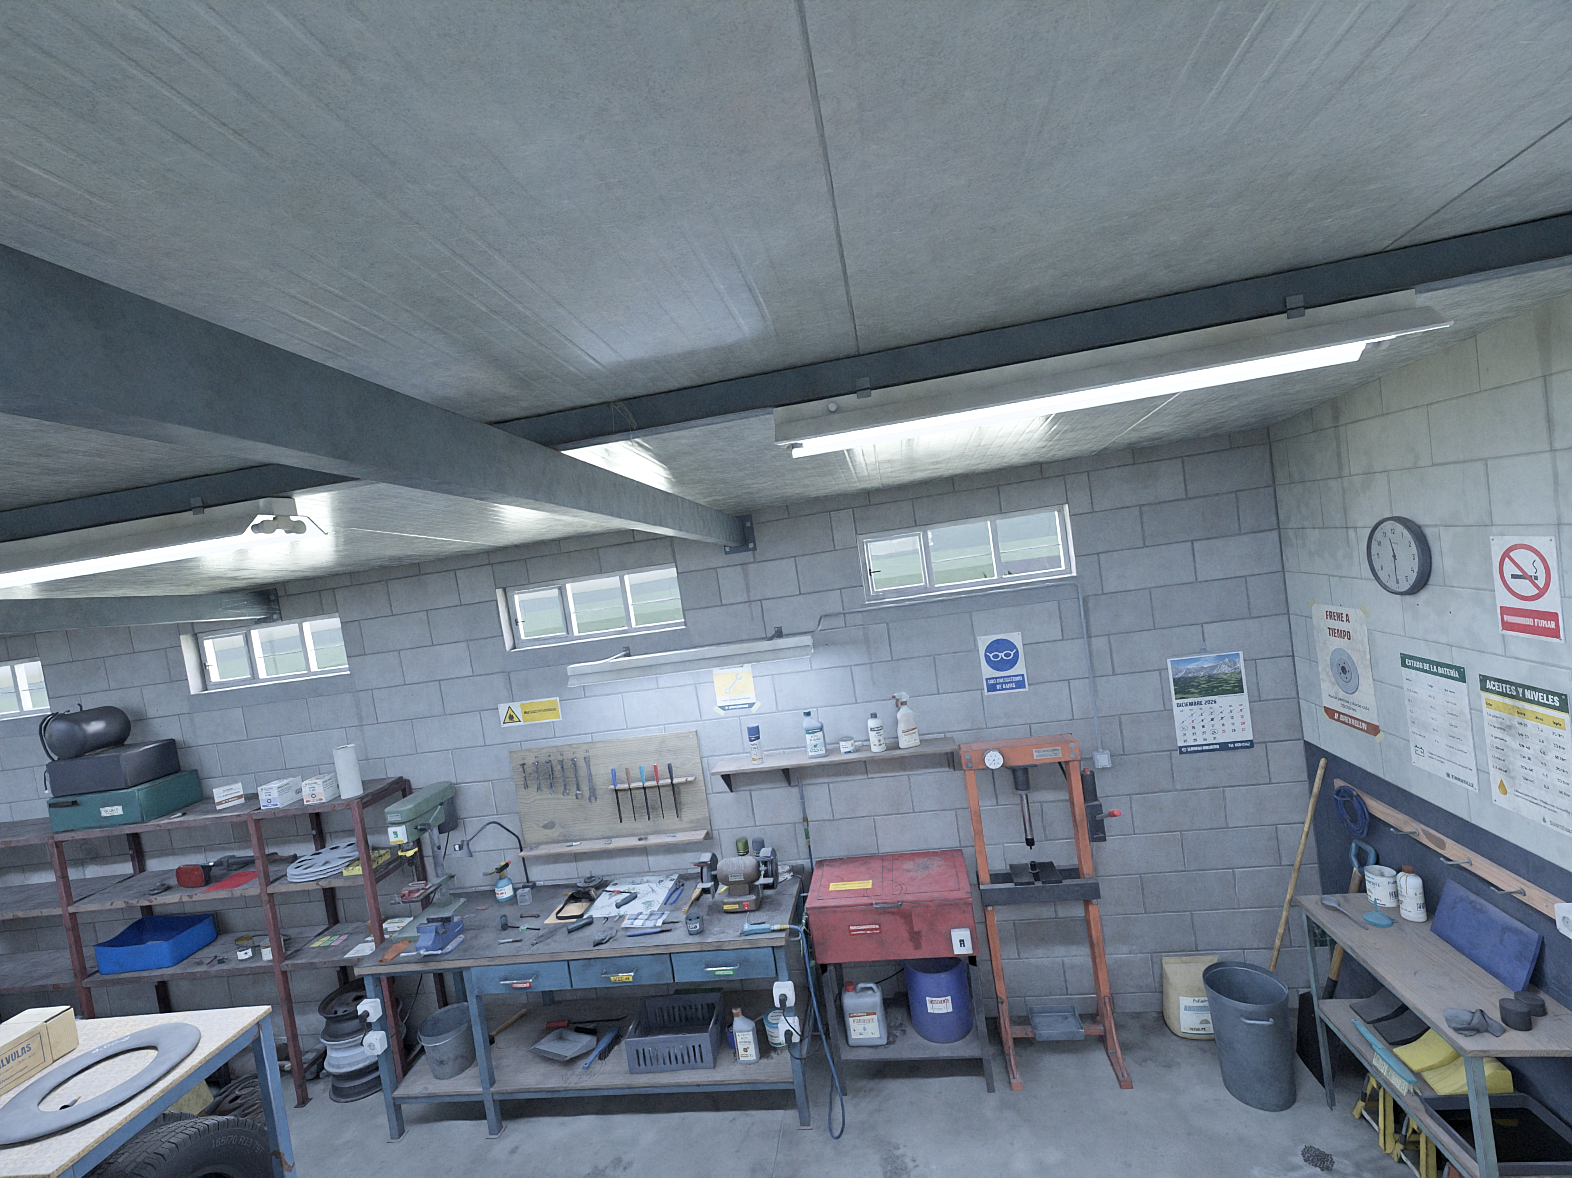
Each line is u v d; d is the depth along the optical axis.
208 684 4.405
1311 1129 2.883
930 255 1.145
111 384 0.738
